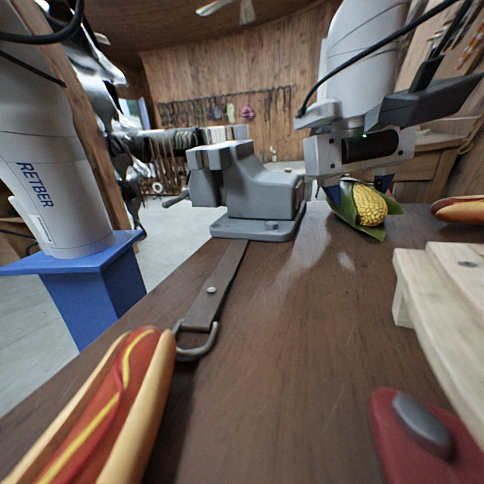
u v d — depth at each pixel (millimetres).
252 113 6637
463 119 1213
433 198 1271
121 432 123
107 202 2109
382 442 119
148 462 133
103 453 116
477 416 94
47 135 340
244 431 136
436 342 113
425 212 391
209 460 129
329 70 319
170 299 245
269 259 299
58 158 350
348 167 333
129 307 471
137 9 5237
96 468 113
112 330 213
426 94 231
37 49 347
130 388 134
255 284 255
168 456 133
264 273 272
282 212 364
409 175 1272
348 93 303
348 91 303
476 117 1129
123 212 2212
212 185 389
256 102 6629
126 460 111
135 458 113
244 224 373
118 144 2295
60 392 172
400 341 180
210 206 406
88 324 452
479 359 108
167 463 131
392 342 179
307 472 124
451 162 1196
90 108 1895
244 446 131
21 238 2047
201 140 3813
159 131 4460
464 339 115
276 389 154
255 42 6112
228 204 390
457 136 1200
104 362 147
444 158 1196
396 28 290
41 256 414
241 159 368
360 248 305
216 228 368
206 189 395
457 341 114
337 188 351
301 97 6227
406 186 1985
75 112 1847
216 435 136
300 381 158
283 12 5648
